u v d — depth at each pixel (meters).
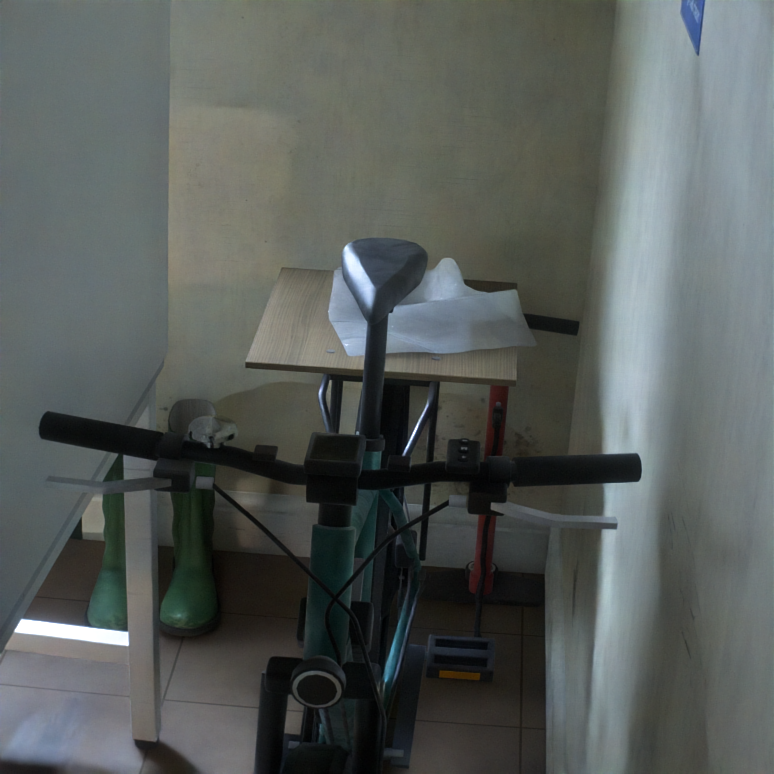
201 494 3.234
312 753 1.800
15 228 1.793
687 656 1.476
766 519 1.161
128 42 2.151
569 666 2.821
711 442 1.451
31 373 1.908
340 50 3.023
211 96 3.075
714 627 1.342
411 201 3.141
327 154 3.111
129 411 2.381
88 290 2.105
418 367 2.547
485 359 2.587
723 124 1.519
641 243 2.204
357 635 1.744
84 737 2.885
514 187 3.116
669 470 1.724
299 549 3.465
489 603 3.338
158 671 2.822
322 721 2.186
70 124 1.946
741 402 1.310
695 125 1.723
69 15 1.888
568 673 2.829
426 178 3.119
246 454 1.729
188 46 3.036
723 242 1.471
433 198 3.136
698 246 1.636
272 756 1.812
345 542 1.791
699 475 1.506
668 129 1.975
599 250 2.939
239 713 2.976
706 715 1.337
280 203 3.159
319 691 1.738
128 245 2.275
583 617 2.630
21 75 1.750
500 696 3.061
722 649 1.293
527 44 2.996
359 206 3.152
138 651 2.774
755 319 1.275
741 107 1.417
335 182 3.134
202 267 3.225
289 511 3.436
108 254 2.180
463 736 2.947
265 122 3.091
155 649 2.783
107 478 3.190
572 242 3.156
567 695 2.805
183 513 3.243
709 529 1.418
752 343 1.280
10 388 1.837
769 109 1.274
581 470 1.732
